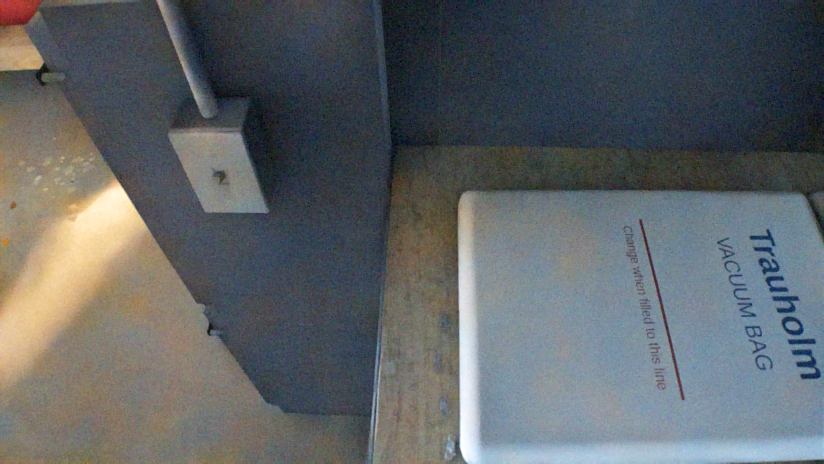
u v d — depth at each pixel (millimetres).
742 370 280
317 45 470
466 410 280
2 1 1798
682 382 278
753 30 435
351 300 816
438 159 412
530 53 468
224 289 808
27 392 1284
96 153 1790
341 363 1003
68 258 1530
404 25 342
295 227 679
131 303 1435
